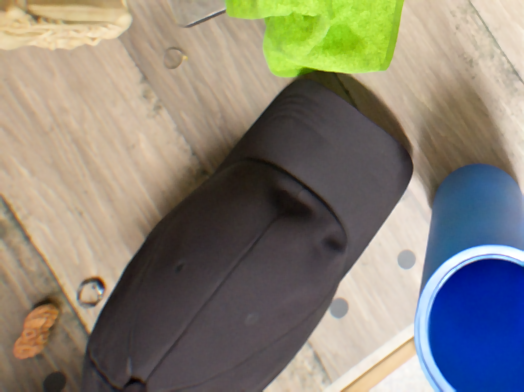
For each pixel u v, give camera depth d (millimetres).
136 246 441
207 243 334
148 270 338
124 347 319
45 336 428
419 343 267
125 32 448
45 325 426
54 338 439
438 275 270
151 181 443
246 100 446
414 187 443
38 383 438
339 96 407
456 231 299
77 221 442
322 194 391
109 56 447
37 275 441
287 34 414
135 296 332
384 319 439
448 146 444
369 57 425
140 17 449
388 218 442
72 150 445
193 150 444
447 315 321
